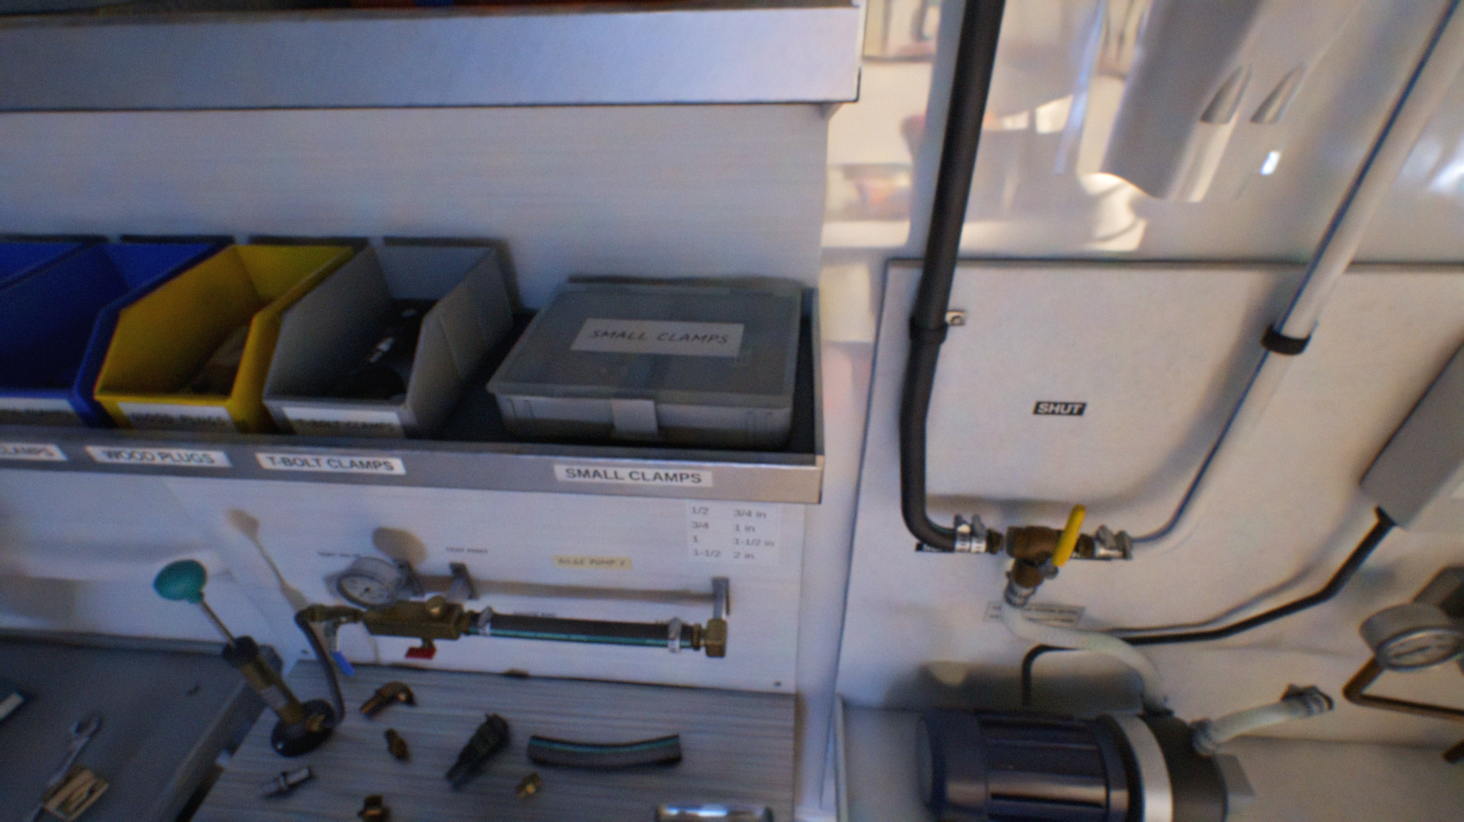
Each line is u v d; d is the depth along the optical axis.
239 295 0.574
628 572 0.828
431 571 0.864
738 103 0.255
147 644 1.062
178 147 0.545
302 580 0.903
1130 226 0.532
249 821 0.852
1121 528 0.706
